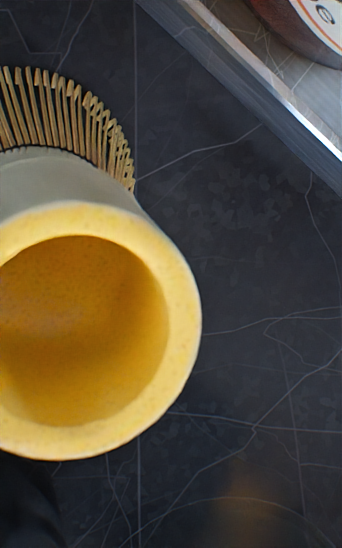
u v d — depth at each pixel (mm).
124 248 157
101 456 243
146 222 126
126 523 247
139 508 247
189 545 251
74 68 231
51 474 241
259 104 220
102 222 124
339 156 201
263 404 252
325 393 255
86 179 141
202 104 239
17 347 152
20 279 156
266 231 247
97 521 245
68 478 242
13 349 150
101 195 130
